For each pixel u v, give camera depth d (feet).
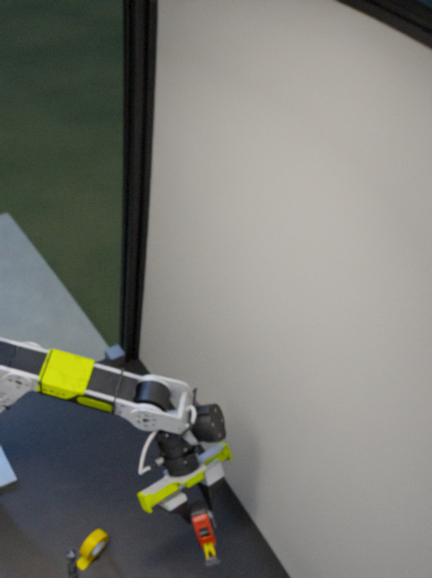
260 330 2.888
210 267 3.073
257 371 3.088
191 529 3.913
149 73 2.591
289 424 2.998
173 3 2.165
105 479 4.158
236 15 1.877
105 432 4.356
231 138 2.358
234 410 3.533
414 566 2.387
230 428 3.686
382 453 2.346
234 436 3.678
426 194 1.548
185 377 4.015
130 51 2.521
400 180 1.622
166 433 2.979
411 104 1.410
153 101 2.748
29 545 3.952
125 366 4.656
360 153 1.727
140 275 3.878
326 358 2.468
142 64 2.531
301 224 2.221
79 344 8.087
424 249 1.670
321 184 1.993
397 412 2.154
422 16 1.081
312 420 2.776
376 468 2.425
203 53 2.199
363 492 2.587
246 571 3.729
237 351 3.201
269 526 3.702
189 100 2.487
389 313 1.972
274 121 2.047
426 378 1.921
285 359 2.785
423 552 2.293
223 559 3.786
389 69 1.407
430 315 1.777
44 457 4.289
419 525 2.263
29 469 4.248
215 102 2.321
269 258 2.542
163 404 2.864
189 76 2.383
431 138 1.412
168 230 3.317
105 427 4.378
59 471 4.220
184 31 2.221
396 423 2.185
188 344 3.751
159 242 3.492
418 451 2.114
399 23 1.165
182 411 2.881
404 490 2.287
